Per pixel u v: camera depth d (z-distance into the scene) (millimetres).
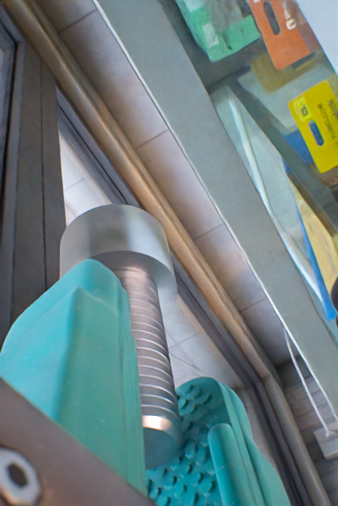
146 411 111
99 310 98
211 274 1491
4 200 555
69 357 77
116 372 85
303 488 1341
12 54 921
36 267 505
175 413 118
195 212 1435
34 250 521
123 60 1182
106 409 74
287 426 1523
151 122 1274
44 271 520
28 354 90
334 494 1482
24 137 673
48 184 667
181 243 1333
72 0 1096
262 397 1568
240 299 1634
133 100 1237
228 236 1496
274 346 1775
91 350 85
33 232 542
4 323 412
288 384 1769
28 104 768
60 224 633
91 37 1144
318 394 1704
